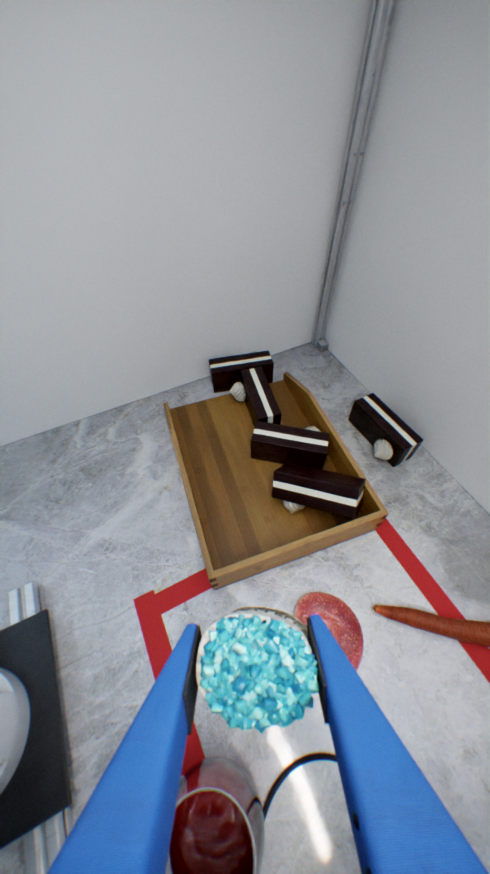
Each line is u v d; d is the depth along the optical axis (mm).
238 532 483
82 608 429
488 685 382
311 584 446
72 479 541
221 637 106
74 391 566
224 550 468
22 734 322
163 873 71
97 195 388
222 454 564
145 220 428
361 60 405
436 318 464
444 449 537
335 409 629
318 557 467
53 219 386
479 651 401
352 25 379
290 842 312
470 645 405
